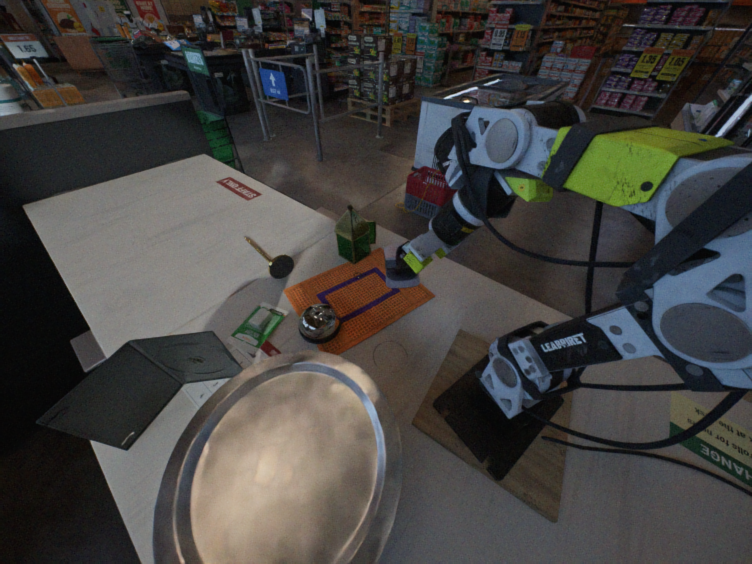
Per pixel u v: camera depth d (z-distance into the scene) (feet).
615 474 1.223
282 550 0.812
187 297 1.918
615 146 0.561
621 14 47.698
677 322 0.530
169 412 1.370
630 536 1.075
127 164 3.261
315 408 1.104
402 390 1.477
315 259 2.244
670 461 1.252
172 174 3.332
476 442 1.242
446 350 1.660
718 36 45.241
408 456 1.257
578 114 0.761
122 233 2.443
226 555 0.800
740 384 0.501
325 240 2.433
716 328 0.481
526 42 18.388
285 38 20.661
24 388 3.479
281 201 2.915
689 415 1.410
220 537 0.827
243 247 2.336
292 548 0.815
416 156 9.053
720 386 0.524
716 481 1.211
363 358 1.609
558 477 1.177
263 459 0.974
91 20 24.618
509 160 0.781
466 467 1.231
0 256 2.808
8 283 2.942
